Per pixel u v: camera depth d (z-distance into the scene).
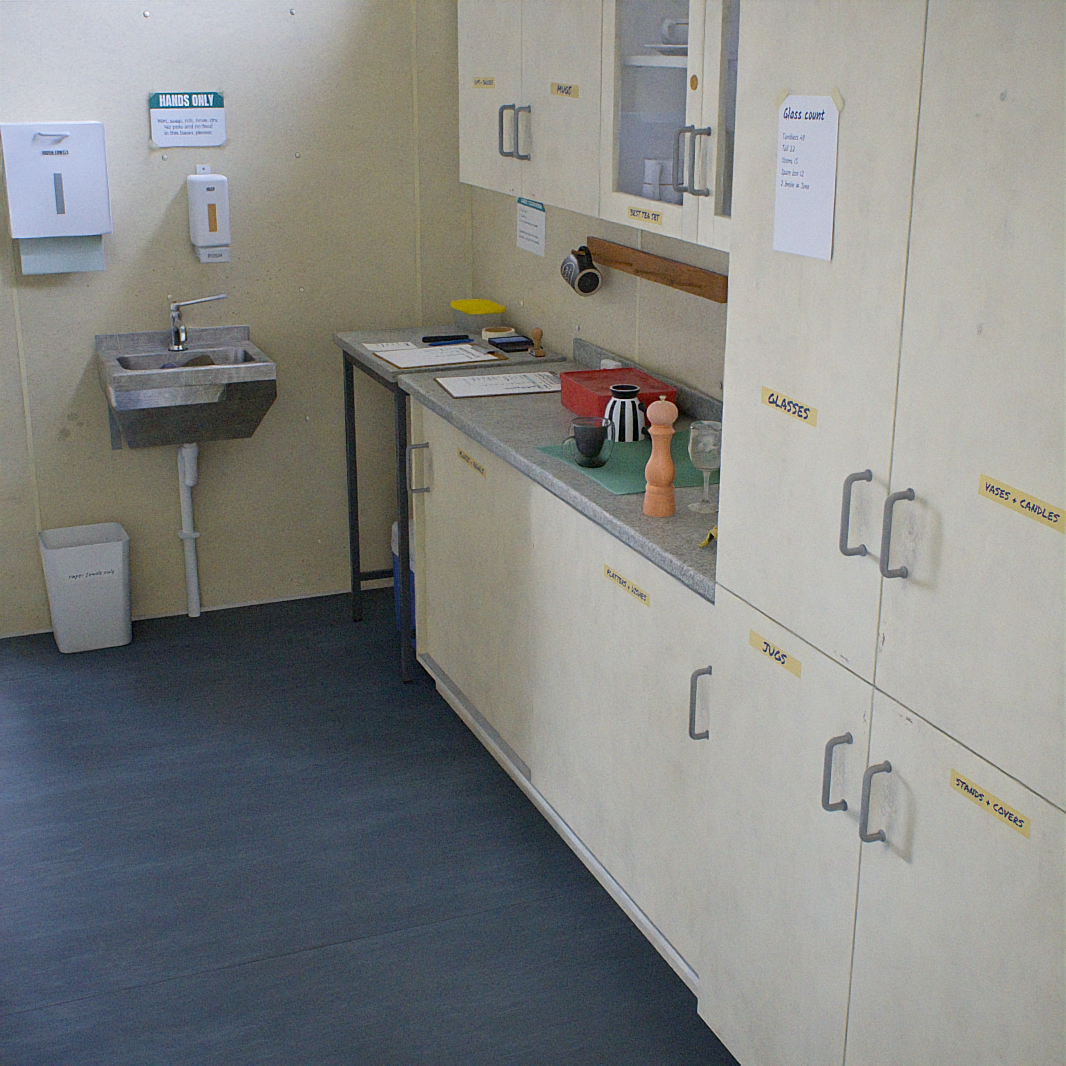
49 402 4.480
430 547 4.067
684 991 2.932
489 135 3.642
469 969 2.998
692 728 2.604
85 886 3.283
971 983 1.932
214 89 4.401
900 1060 2.105
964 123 1.753
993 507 1.784
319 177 4.588
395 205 4.701
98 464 4.587
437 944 3.080
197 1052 2.752
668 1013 2.866
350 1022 2.837
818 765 2.218
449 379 3.885
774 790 2.348
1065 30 1.587
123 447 4.600
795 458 2.179
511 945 3.077
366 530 4.978
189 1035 2.798
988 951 1.891
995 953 1.878
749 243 2.229
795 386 2.157
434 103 4.655
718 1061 2.733
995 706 1.823
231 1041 2.782
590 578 3.026
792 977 2.363
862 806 2.052
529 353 4.216
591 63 3.074
